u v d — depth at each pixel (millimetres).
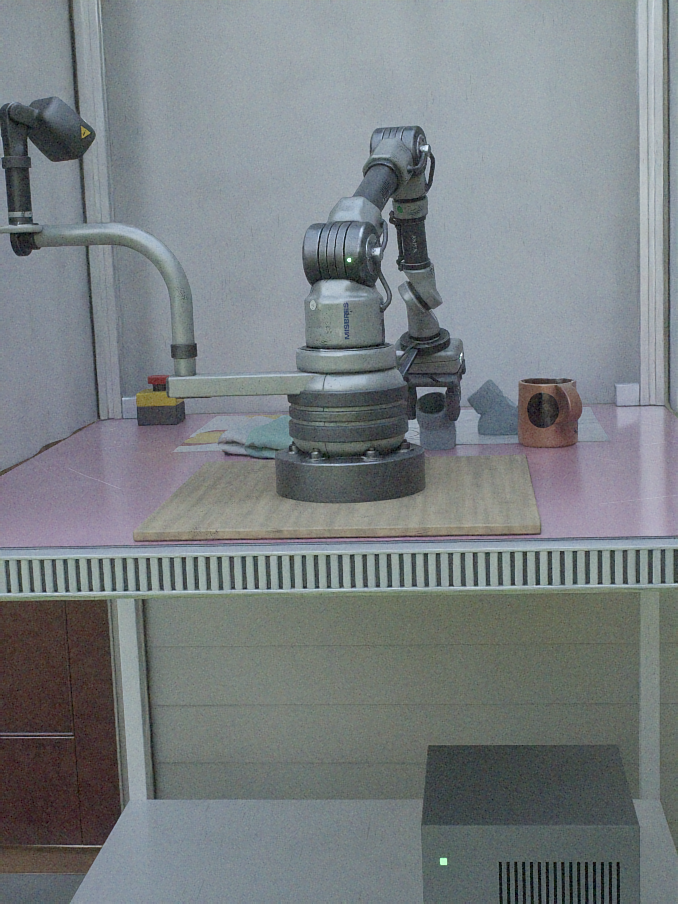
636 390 2426
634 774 2697
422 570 1480
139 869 2336
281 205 2478
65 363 2333
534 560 1468
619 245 2439
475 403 2172
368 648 2709
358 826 2467
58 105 1692
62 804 2937
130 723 2598
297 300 2501
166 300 2515
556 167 2423
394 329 2495
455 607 2679
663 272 2390
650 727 2513
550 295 2459
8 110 1684
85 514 1704
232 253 2494
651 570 1462
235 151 2467
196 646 2742
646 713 2510
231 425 2380
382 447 1677
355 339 1663
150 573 1510
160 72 2458
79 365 2422
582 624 2659
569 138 2414
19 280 2113
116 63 2465
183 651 2746
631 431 2163
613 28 2384
